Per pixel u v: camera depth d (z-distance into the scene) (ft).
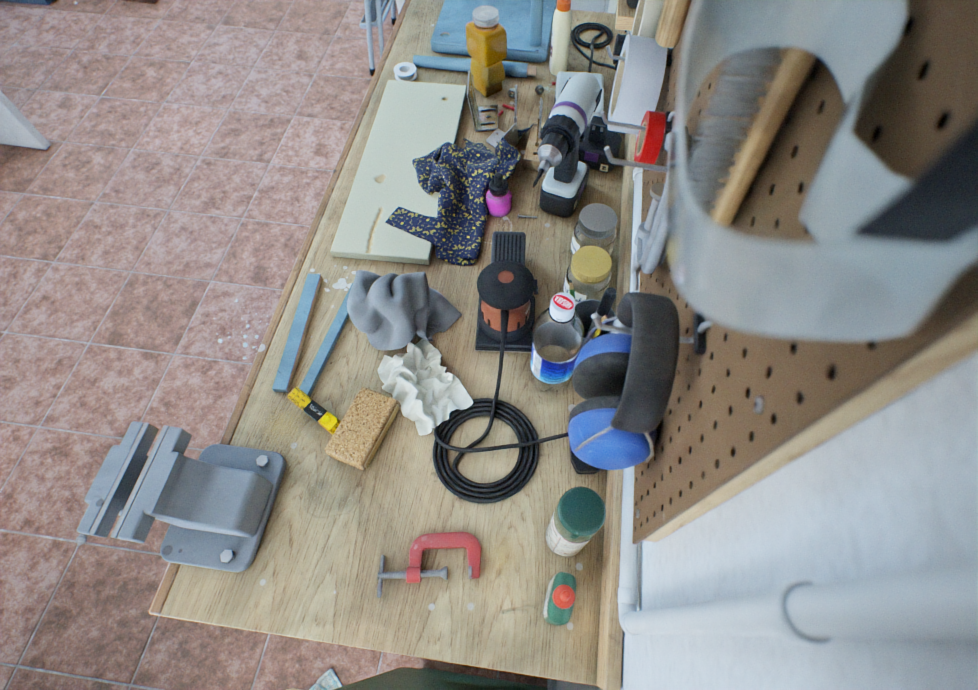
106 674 4.608
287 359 2.804
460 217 3.320
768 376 0.869
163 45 8.913
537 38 3.992
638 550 1.992
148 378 5.965
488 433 2.640
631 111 2.190
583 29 4.293
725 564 1.151
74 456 5.529
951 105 0.522
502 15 4.244
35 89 8.349
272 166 7.577
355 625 2.246
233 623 2.245
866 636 0.593
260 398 2.739
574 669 2.177
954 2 0.536
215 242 6.906
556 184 3.197
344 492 2.513
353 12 9.425
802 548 0.849
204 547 2.345
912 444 0.633
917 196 0.303
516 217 3.346
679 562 1.476
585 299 2.828
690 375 1.304
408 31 4.284
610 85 3.980
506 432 2.663
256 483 2.327
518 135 3.582
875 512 0.684
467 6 4.300
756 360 0.916
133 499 2.085
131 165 7.561
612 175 3.530
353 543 2.403
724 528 1.182
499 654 2.200
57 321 6.311
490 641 2.222
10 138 7.577
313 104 8.230
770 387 0.848
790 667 0.840
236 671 4.628
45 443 5.592
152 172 7.498
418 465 2.578
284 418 2.688
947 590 0.462
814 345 0.727
